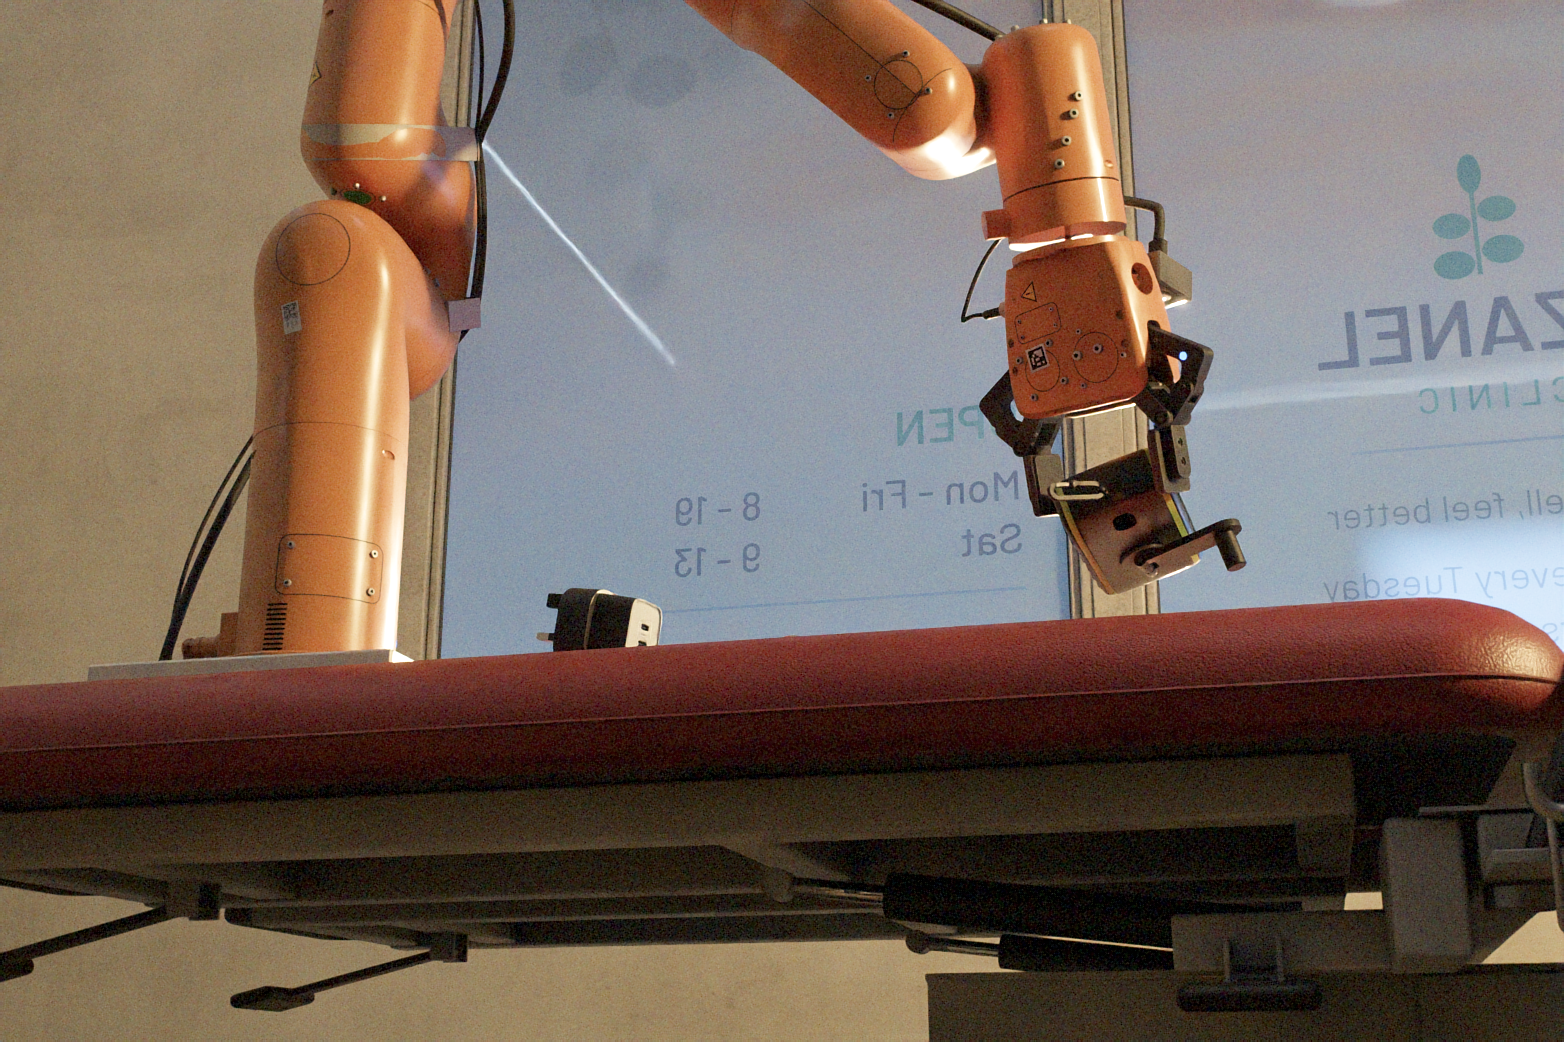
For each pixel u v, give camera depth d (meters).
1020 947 1.357
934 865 1.123
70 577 2.554
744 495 2.547
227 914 1.429
